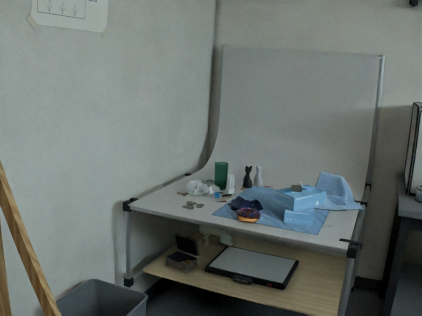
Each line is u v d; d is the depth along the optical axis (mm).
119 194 1948
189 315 2223
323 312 1716
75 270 1709
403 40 2224
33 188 1437
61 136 1538
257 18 2544
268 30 2531
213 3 2595
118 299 1710
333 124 2384
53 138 1500
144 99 2034
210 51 2656
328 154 2395
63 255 1628
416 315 1824
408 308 1888
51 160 1505
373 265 2517
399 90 2285
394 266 1775
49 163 1497
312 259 2233
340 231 1641
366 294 2496
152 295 2350
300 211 1688
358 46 2334
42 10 1344
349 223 1735
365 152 2322
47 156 1483
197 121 2623
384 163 2391
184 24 2291
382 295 2449
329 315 1693
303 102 2433
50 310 1122
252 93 2548
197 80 2542
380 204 2441
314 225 1693
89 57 1617
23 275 1430
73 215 1660
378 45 2287
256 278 1944
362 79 2272
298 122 2466
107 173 1840
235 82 2578
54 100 1476
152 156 2180
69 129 1574
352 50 2352
